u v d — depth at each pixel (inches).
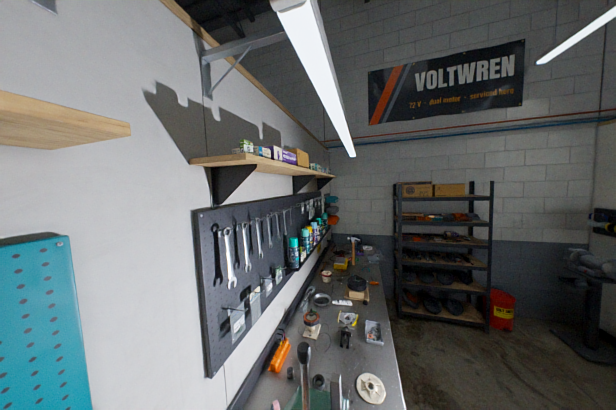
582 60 80.27
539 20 83.24
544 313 91.11
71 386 13.13
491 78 89.67
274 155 28.67
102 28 15.70
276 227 44.03
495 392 61.30
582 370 67.16
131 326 17.28
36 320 11.79
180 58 22.40
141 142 18.31
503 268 94.54
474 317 88.85
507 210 92.18
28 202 12.10
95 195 15.12
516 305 94.18
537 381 64.11
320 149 94.57
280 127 49.20
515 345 78.18
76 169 14.14
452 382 64.82
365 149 109.78
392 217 108.39
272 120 44.92
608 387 61.50
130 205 17.37
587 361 70.33
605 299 78.87
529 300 92.45
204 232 24.25
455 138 96.15
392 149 105.44
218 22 126.00
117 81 16.60
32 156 12.27
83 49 14.60
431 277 92.62
